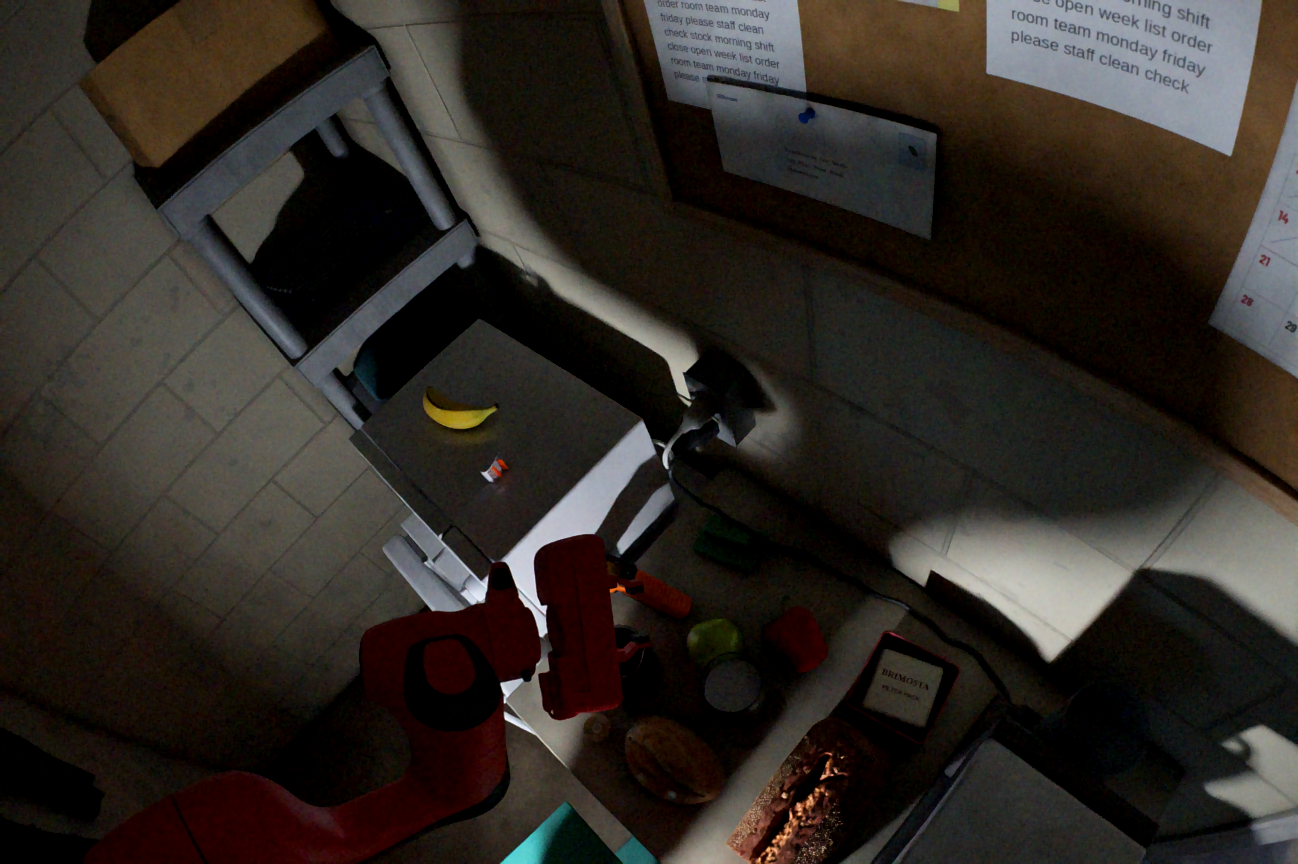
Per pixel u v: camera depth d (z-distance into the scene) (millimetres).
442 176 1031
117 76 589
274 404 1433
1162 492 436
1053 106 285
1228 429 332
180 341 1184
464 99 774
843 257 514
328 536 1751
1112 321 359
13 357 908
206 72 685
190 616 1517
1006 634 807
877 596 903
